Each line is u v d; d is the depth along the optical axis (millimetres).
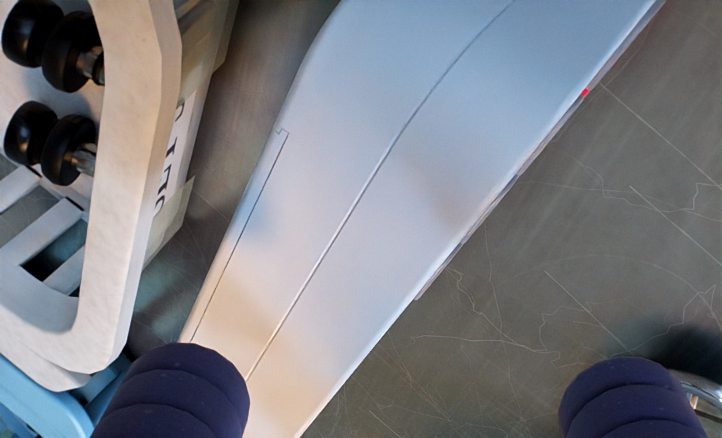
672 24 145
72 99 238
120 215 181
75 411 262
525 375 214
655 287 178
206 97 216
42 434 280
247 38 197
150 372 89
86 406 292
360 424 265
